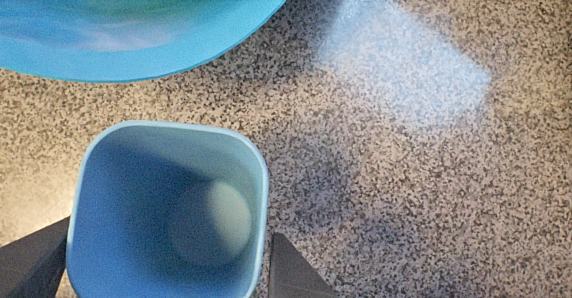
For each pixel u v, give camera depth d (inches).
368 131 11.92
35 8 8.68
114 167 6.90
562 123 12.30
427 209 11.86
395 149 11.93
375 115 11.96
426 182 11.92
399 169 11.89
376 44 12.11
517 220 12.01
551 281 11.94
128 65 6.95
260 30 11.93
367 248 11.68
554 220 12.07
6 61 6.46
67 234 6.09
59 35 7.48
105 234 6.90
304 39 11.99
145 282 7.38
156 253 8.75
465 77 12.21
